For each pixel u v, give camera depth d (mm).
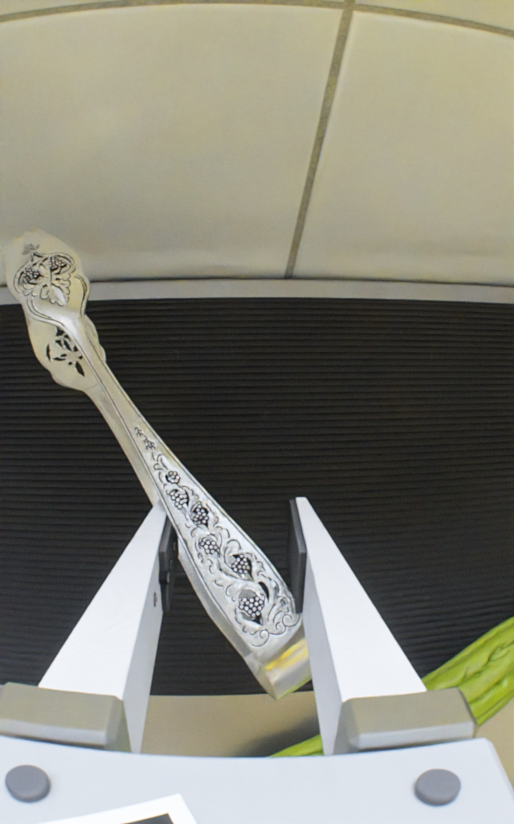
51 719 78
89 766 65
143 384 281
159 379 282
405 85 179
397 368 292
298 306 298
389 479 274
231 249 283
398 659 101
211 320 293
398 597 258
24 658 238
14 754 65
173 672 242
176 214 253
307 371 288
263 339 292
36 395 276
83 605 248
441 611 257
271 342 291
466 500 273
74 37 153
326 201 247
